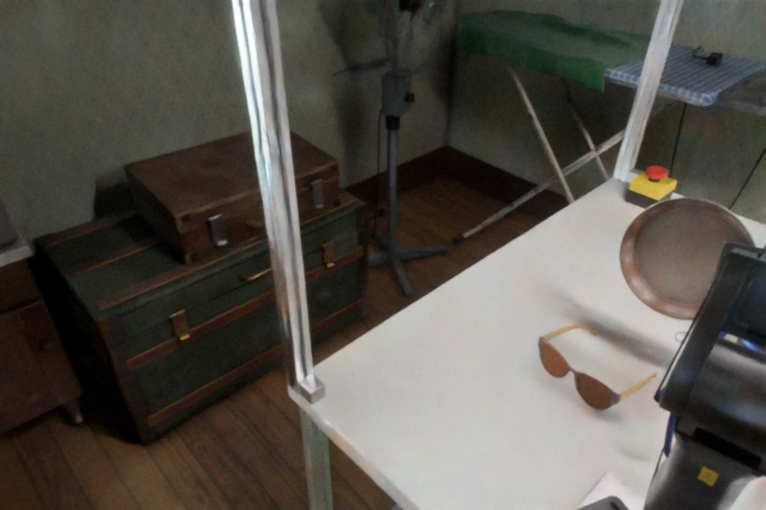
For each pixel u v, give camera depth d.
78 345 1.965
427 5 1.843
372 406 0.882
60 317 2.079
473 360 0.957
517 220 2.769
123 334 1.548
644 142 2.262
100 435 1.814
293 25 2.171
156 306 1.578
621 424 0.859
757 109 1.570
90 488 1.675
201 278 1.632
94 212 1.994
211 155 1.843
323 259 1.912
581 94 2.378
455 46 2.761
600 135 2.385
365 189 2.793
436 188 3.018
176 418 1.809
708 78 1.714
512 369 0.942
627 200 1.346
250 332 1.850
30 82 1.712
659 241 0.906
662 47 1.247
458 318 1.038
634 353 0.971
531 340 0.994
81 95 1.812
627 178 1.419
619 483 0.767
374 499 1.635
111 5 1.760
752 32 1.877
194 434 1.811
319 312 2.027
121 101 1.893
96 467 1.727
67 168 1.877
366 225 1.982
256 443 1.782
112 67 1.833
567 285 1.112
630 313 1.049
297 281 0.790
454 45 2.763
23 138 1.763
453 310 1.055
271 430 1.818
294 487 1.666
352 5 2.301
